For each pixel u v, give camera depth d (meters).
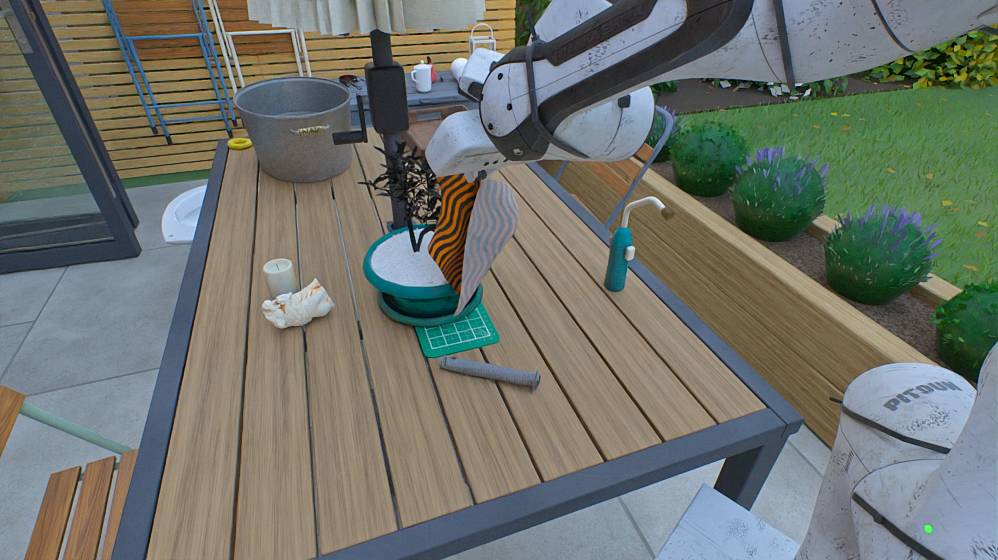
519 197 1.320
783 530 1.362
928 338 1.470
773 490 1.458
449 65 3.250
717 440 0.710
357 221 1.205
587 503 0.653
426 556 0.588
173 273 2.295
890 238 1.485
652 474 0.672
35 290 2.178
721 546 0.669
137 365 1.826
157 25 2.591
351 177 1.408
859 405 0.412
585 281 1.018
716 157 2.069
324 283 1.000
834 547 0.422
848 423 0.414
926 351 1.425
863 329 1.430
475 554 1.300
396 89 0.987
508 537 1.337
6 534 1.325
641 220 2.317
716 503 0.719
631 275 1.038
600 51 0.377
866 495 0.358
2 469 1.479
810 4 0.301
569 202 1.300
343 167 1.426
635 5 0.352
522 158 0.469
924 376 0.400
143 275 2.279
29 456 1.516
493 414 0.742
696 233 1.976
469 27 3.166
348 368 0.813
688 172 2.128
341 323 0.903
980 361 1.278
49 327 1.986
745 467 0.806
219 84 2.873
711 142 2.081
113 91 2.723
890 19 0.286
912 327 1.509
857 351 1.425
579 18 0.488
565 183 2.993
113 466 0.985
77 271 2.298
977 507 0.282
